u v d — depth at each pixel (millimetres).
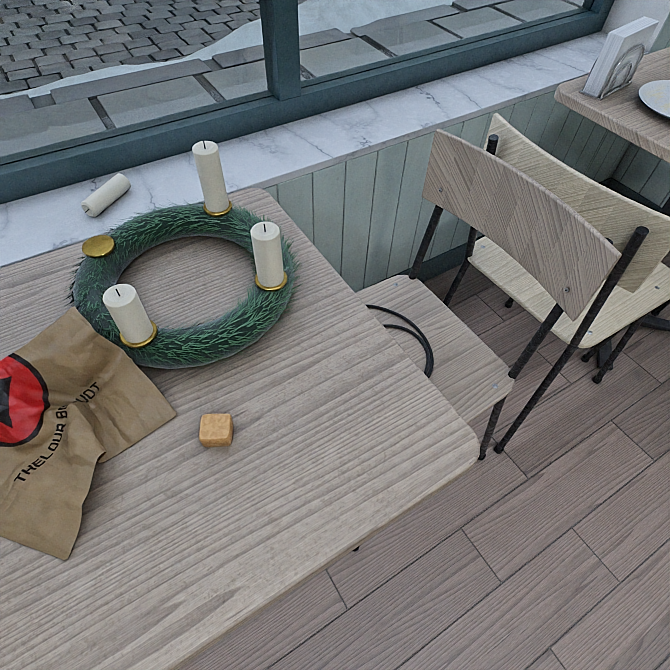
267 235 562
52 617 441
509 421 1399
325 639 1055
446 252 1685
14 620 439
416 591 1118
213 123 1083
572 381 1491
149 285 701
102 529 489
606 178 1975
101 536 485
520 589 1126
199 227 733
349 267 1435
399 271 1606
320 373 612
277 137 1146
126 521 494
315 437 557
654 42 1478
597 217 790
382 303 1063
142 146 1033
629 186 1943
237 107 1111
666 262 1839
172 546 480
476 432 1374
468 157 845
